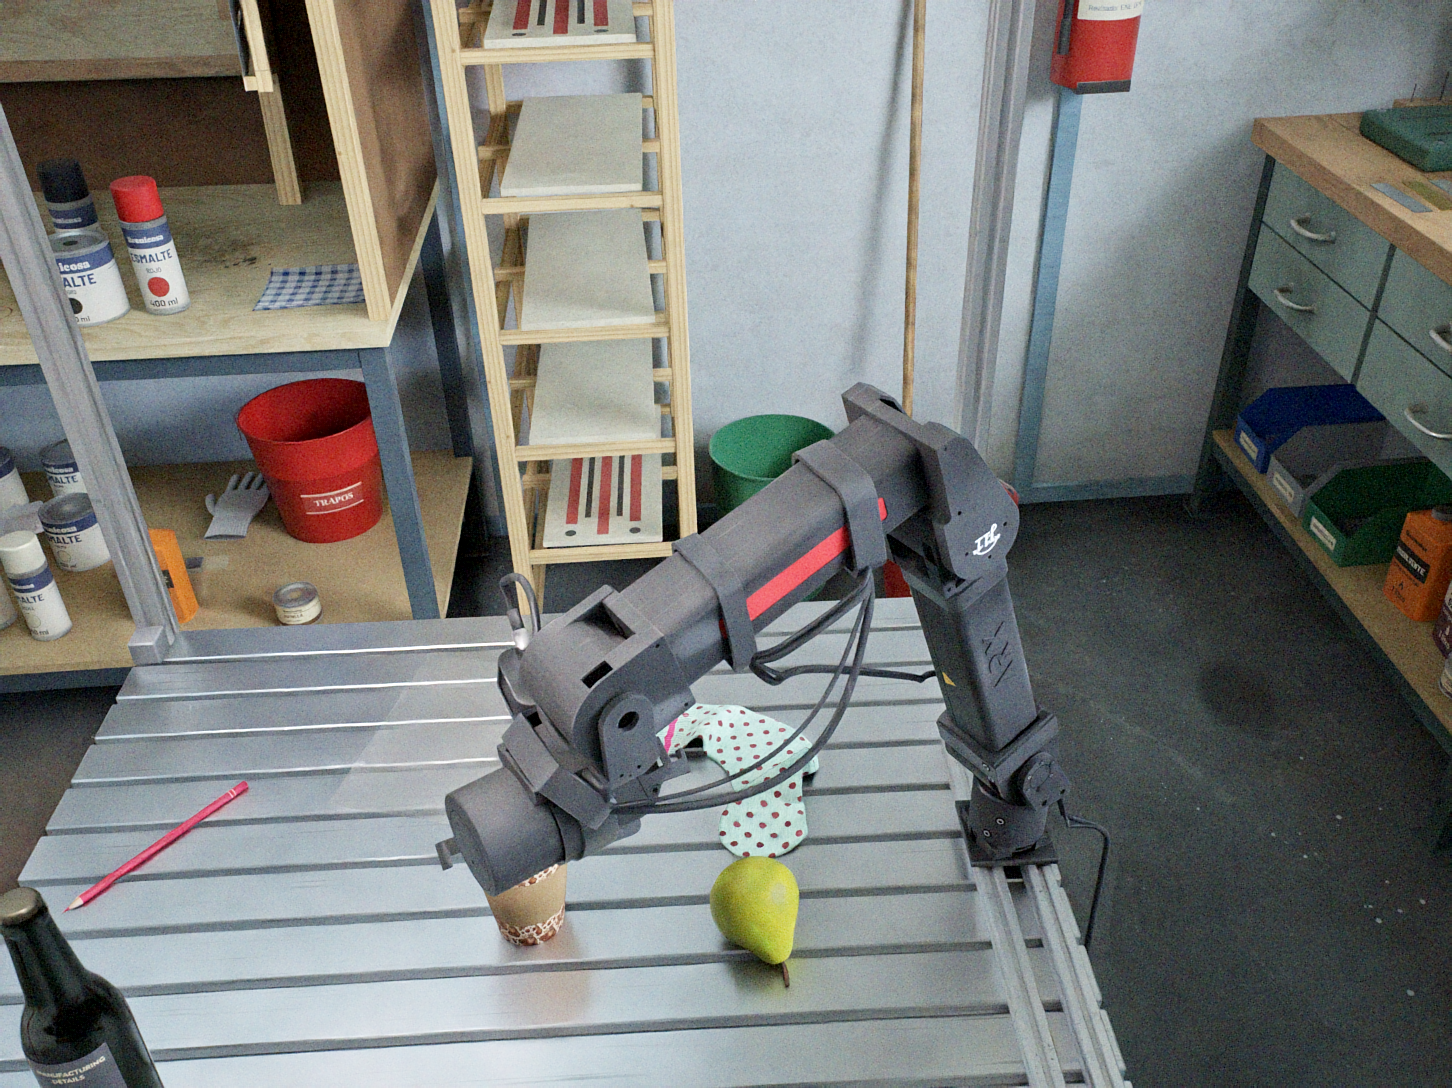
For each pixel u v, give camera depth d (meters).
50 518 2.436
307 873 1.071
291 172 2.378
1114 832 2.214
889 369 2.879
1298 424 2.674
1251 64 2.561
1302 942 2.020
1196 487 3.009
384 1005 0.963
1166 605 2.741
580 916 1.026
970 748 0.951
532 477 2.583
